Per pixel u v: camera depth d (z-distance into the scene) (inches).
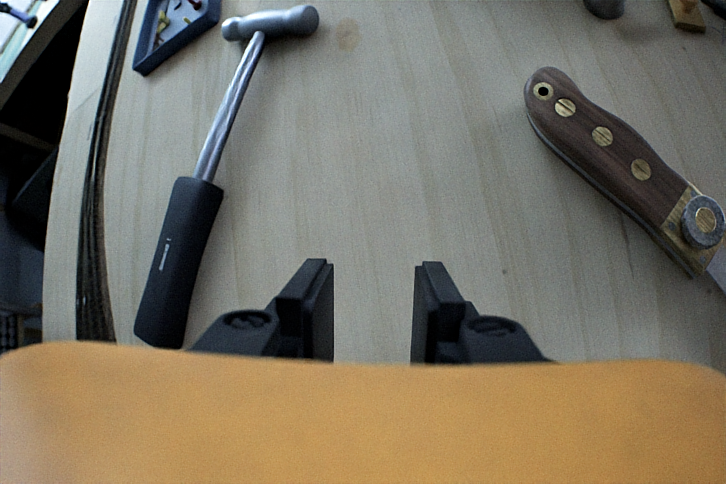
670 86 7.17
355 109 10.65
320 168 10.75
